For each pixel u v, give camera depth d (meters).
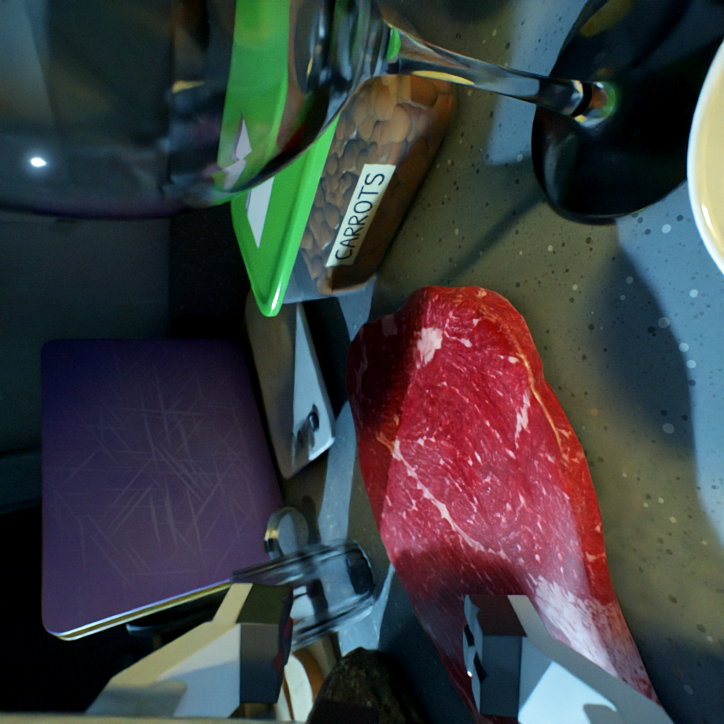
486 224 0.205
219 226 0.463
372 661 0.317
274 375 0.463
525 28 0.176
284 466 0.465
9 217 0.402
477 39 0.198
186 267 0.497
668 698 0.154
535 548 0.176
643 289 0.146
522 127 0.182
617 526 0.163
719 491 0.133
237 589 0.104
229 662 0.090
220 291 0.552
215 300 0.564
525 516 0.179
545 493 0.168
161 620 0.564
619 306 0.154
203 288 0.537
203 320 0.591
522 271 0.189
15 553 2.530
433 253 0.241
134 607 0.393
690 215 0.132
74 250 0.457
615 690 0.077
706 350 0.132
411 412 0.242
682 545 0.144
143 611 0.428
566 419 0.169
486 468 0.195
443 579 0.234
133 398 0.497
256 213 0.269
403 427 0.252
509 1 0.181
